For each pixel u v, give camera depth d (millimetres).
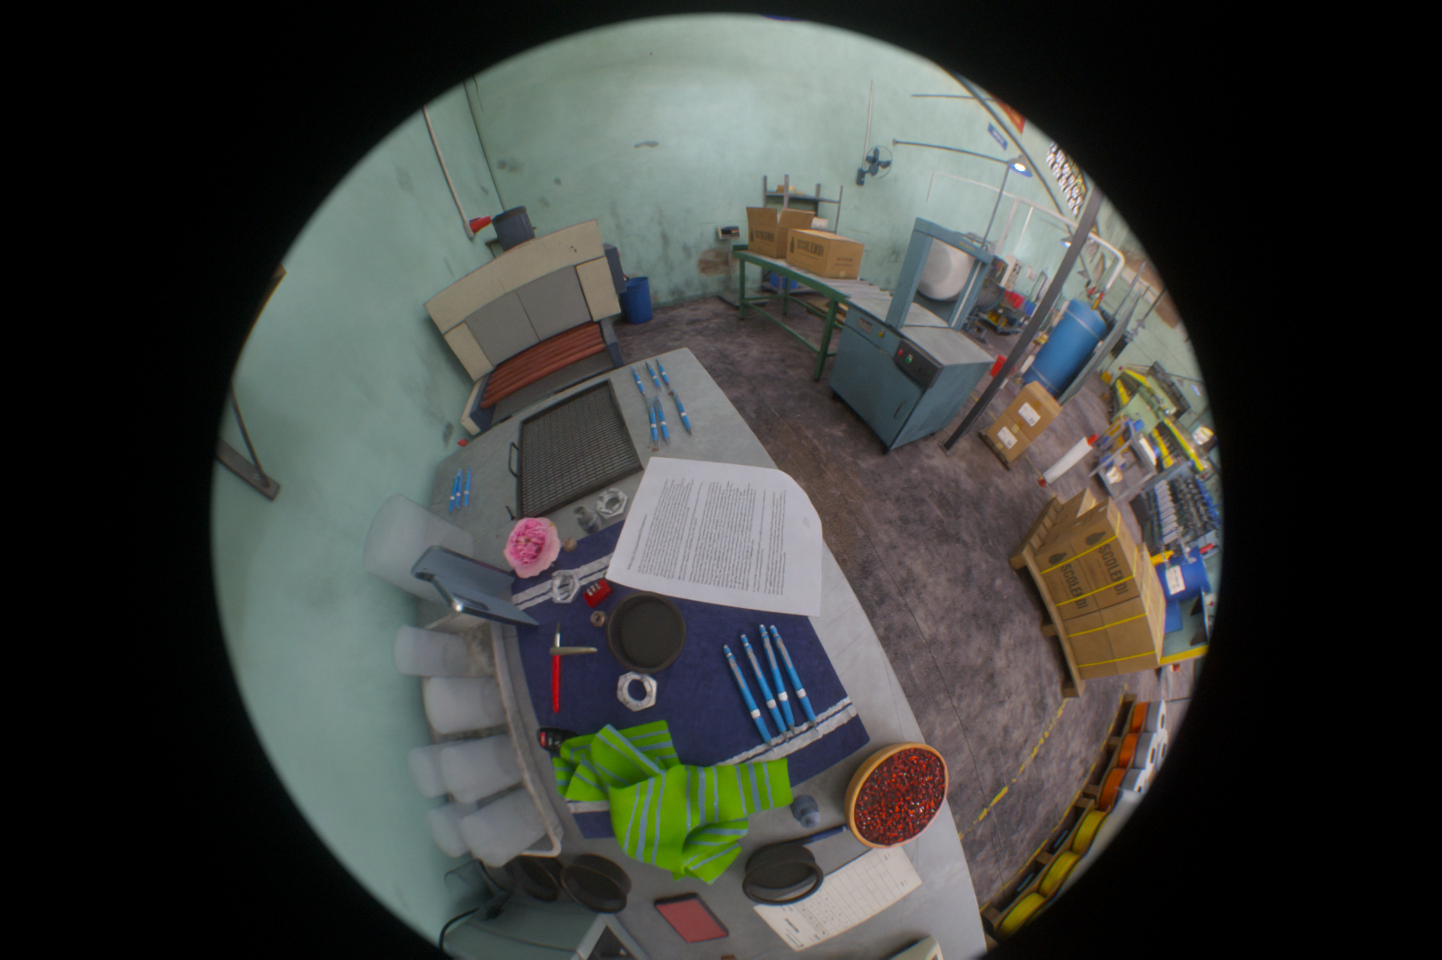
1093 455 1455
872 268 2669
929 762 175
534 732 250
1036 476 1318
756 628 308
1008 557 1066
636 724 260
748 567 342
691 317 2344
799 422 1545
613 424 483
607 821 195
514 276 482
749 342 2022
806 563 344
